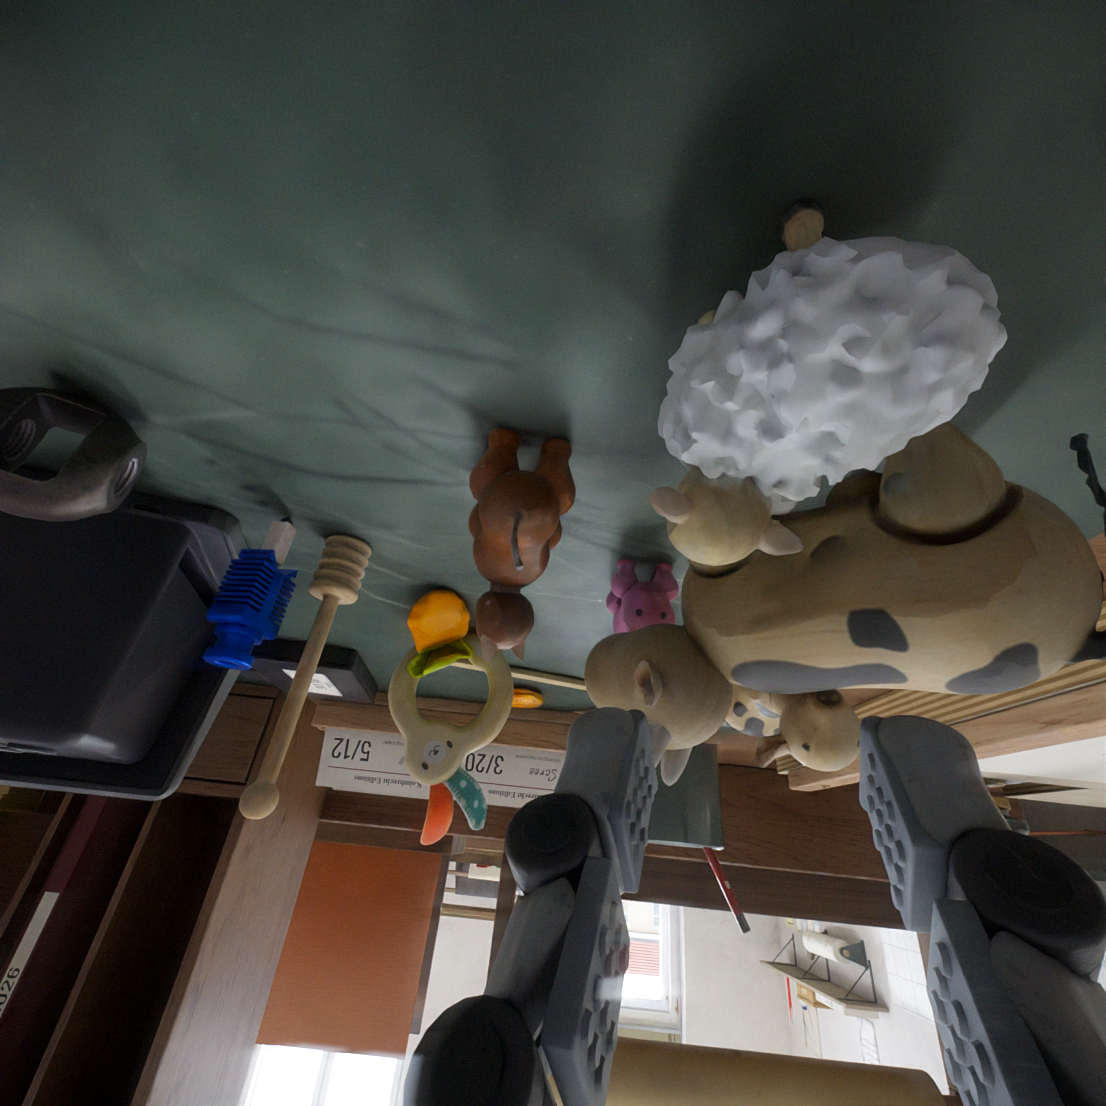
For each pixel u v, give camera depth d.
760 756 0.178
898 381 0.075
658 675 0.133
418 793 0.485
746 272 0.114
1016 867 0.057
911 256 0.072
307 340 0.141
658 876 0.670
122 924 0.453
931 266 0.069
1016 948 0.051
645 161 0.097
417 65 0.088
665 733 0.137
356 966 0.859
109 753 0.203
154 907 0.490
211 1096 0.454
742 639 0.129
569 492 0.153
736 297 0.088
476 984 4.509
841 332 0.073
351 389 0.155
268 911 0.521
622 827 0.075
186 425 0.177
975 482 0.110
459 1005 0.056
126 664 0.196
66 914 0.434
